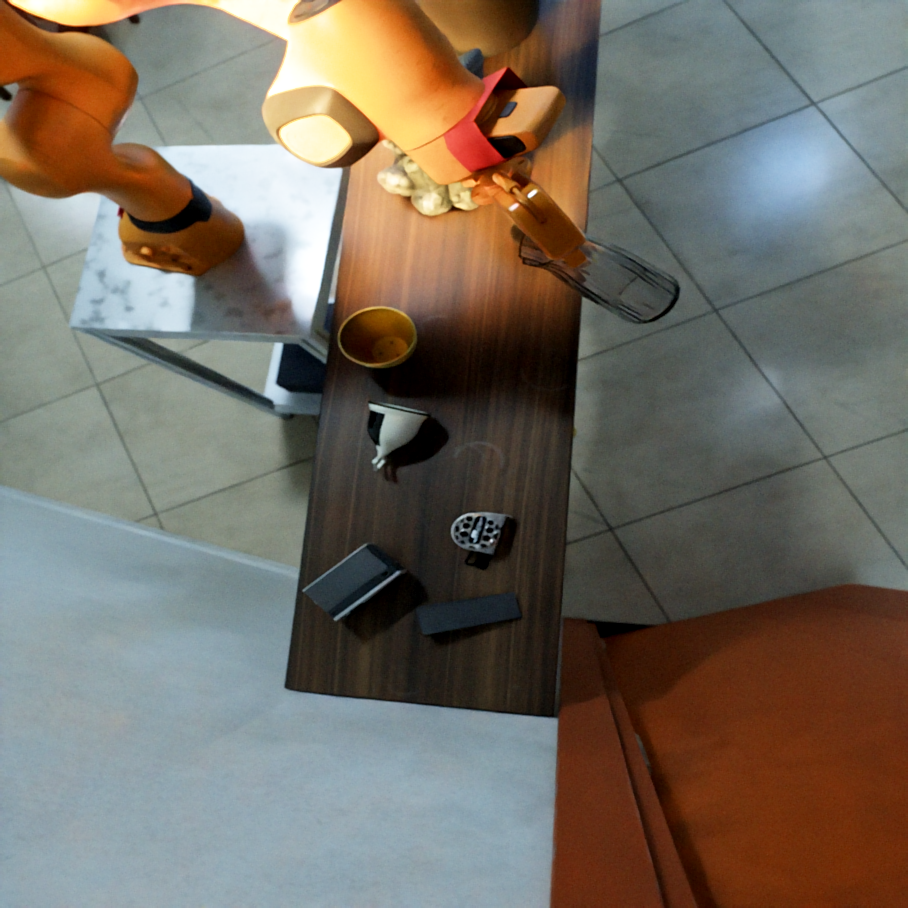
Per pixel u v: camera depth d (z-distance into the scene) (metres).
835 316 1.839
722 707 0.913
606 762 0.626
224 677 0.857
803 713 0.811
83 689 0.706
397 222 0.962
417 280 0.941
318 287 1.118
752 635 1.345
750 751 0.730
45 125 0.794
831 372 1.816
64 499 2.150
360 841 0.463
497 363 0.900
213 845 0.445
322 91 0.513
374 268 0.955
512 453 0.875
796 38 1.997
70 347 2.246
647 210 1.984
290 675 0.874
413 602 0.863
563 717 0.778
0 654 0.747
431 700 0.838
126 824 0.469
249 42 2.336
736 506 1.797
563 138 0.940
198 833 0.461
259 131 2.266
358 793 0.547
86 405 2.196
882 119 1.911
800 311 1.858
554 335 0.893
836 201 1.893
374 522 0.891
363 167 0.987
